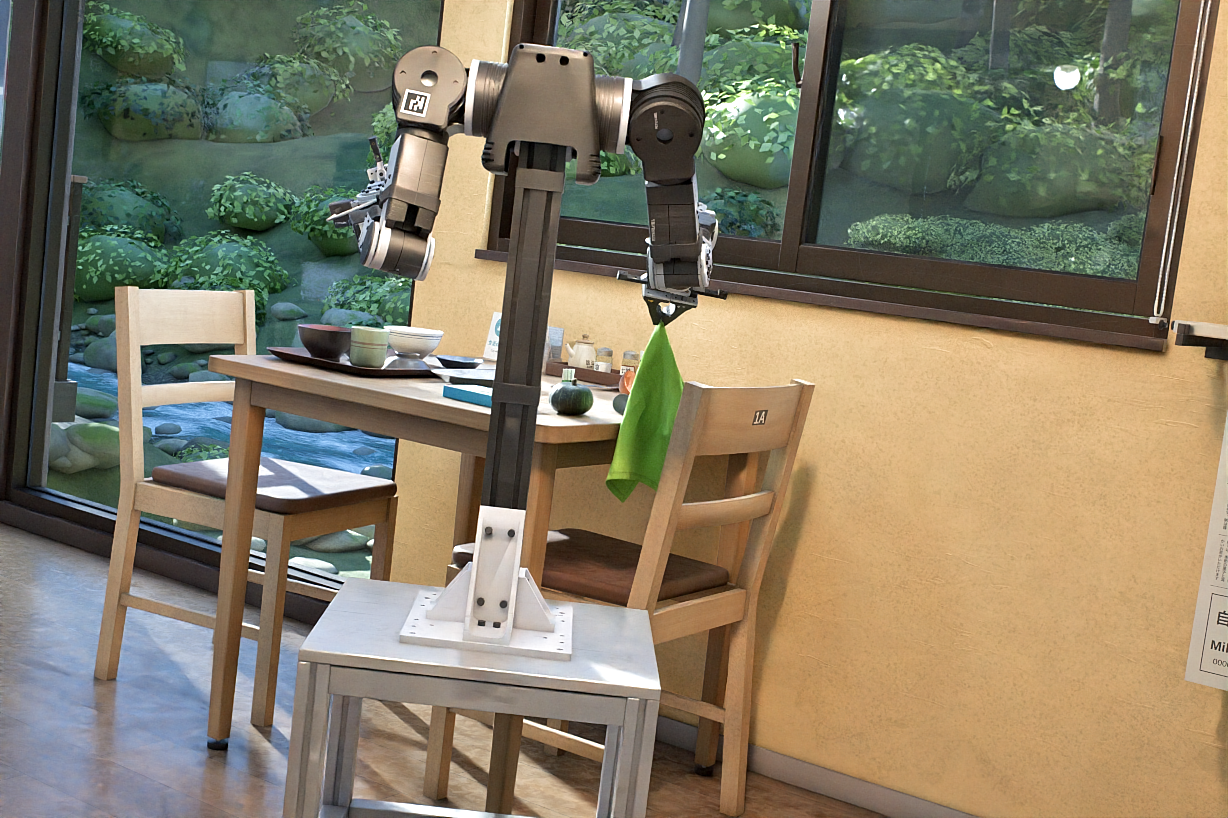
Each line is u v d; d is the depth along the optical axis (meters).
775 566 3.090
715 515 2.602
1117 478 2.708
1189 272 2.633
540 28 3.462
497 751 2.509
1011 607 2.820
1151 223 2.694
